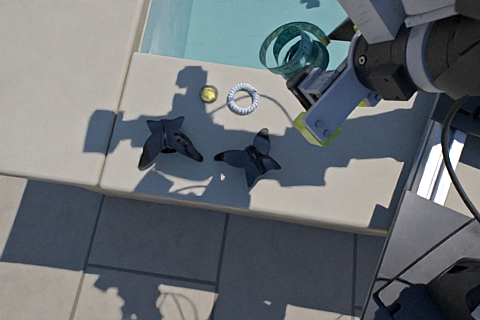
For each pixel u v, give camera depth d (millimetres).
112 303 920
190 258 950
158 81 526
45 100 516
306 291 929
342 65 255
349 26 294
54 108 512
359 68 238
